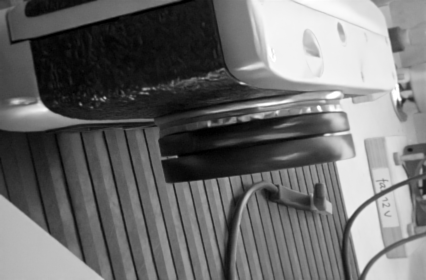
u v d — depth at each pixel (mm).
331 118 171
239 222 276
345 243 400
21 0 189
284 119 165
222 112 166
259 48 127
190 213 252
